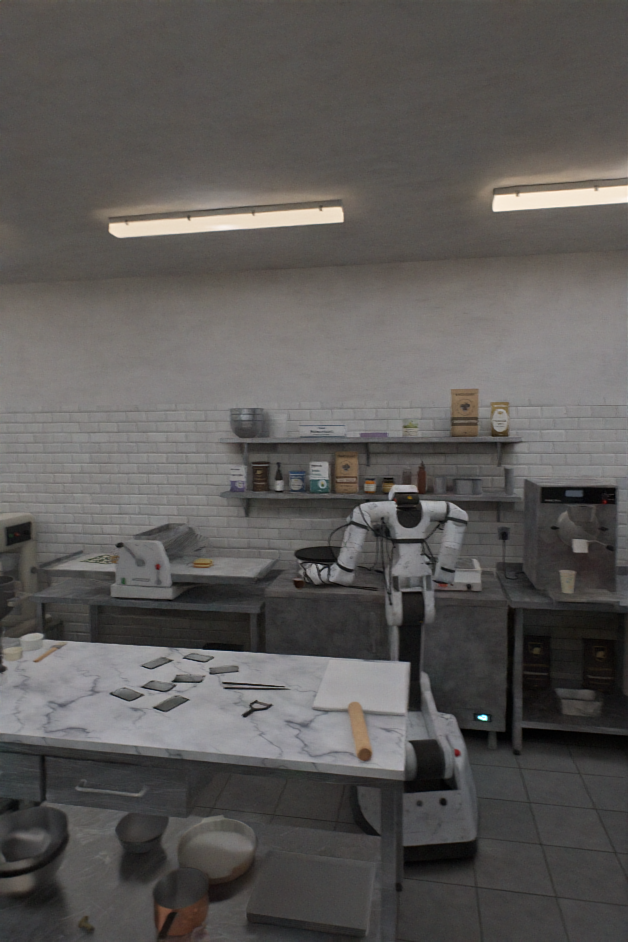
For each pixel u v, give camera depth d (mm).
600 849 2585
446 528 2812
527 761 3273
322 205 2872
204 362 4217
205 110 2056
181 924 1915
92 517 4444
